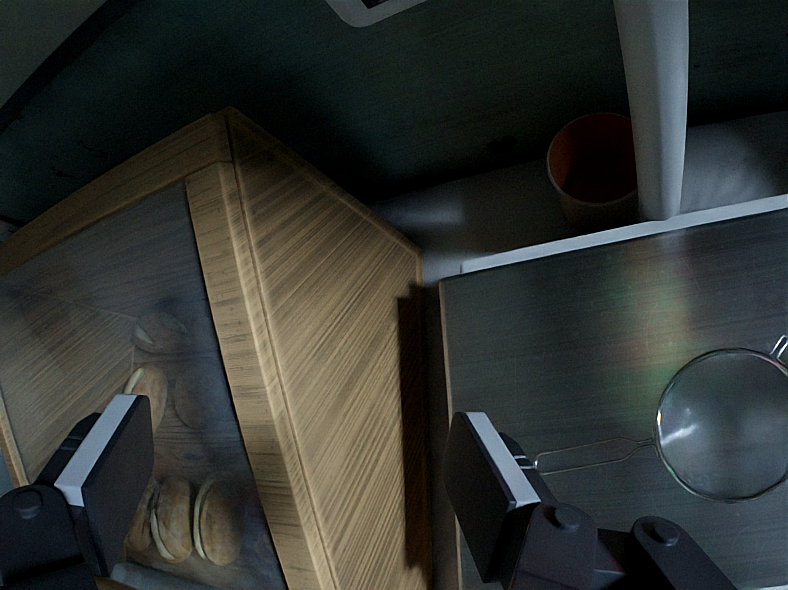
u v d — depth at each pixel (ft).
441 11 0.944
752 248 0.827
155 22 0.918
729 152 1.175
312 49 1.047
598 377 0.929
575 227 1.302
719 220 0.921
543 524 0.261
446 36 1.016
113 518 0.273
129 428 0.307
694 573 0.226
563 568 0.228
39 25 0.858
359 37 1.017
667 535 0.249
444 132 1.381
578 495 0.898
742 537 0.734
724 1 0.830
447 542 1.342
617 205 1.072
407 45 1.044
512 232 1.448
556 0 0.898
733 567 0.729
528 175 1.459
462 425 0.375
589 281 0.976
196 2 0.881
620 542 0.272
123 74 1.062
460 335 1.090
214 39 0.991
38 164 1.394
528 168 1.464
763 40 0.915
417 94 1.216
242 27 0.965
